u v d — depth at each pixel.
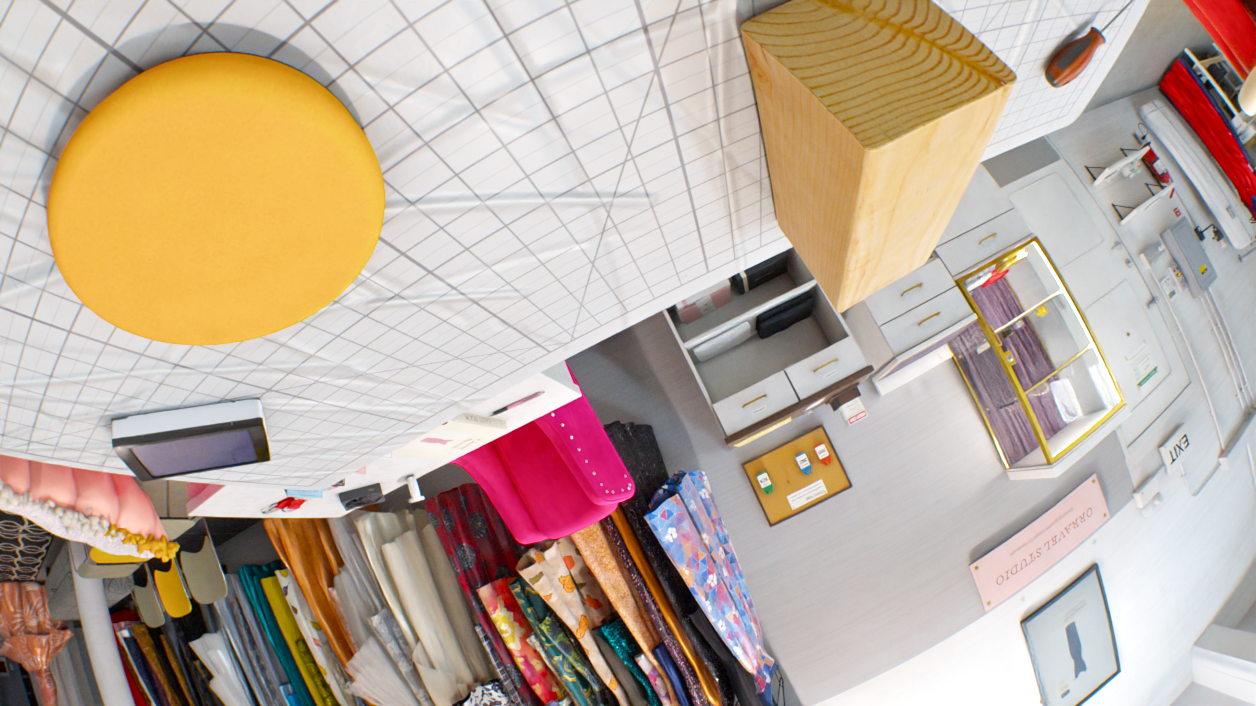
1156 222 2.001
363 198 0.156
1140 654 1.533
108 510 0.429
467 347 0.350
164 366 0.193
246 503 0.891
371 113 0.148
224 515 0.892
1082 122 2.276
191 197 0.110
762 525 2.366
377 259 0.223
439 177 0.195
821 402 2.242
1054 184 2.279
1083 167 2.233
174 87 0.077
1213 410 1.638
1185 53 1.569
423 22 0.124
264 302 0.174
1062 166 2.279
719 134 0.244
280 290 0.173
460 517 2.243
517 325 0.353
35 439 0.149
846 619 2.155
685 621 1.873
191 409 0.237
